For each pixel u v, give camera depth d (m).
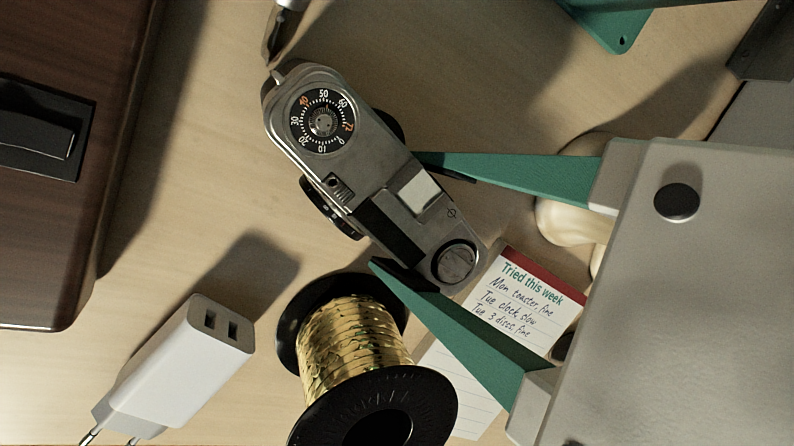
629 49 0.230
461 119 0.207
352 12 0.168
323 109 0.114
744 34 0.259
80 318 0.176
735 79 0.273
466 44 0.192
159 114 0.157
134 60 0.125
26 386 0.179
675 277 0.060
